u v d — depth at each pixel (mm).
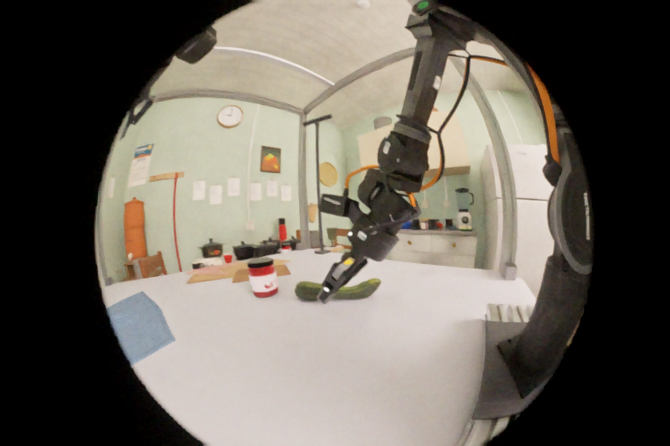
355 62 813
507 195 231
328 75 991
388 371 116
